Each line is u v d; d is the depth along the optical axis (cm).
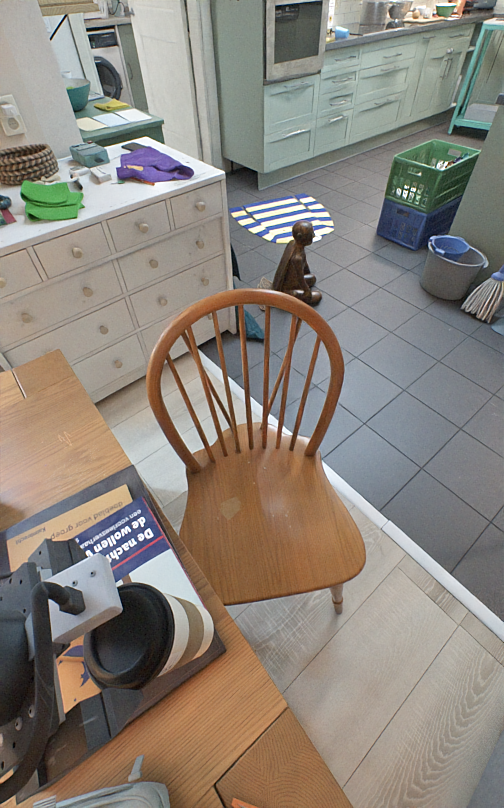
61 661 48.8
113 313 150.8
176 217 141.8
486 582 124.6
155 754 44.1
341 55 296.6
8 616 23.5
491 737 100.3
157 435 164.8
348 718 103.1
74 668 48.3
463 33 372.6
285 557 87.7
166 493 147.2
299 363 191.5
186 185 136.7
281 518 94.3
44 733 16.5
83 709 22.0
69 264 125.9
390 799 93.3
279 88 277.8
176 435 91.8
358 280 237.8
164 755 44.1
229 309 194.7
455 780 95.2
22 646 22.3
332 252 260.0
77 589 21.7
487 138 190.0
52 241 118.1
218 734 45.2
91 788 42.4
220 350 82.3
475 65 413.7
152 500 64.7
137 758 41.2
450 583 124.1
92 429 74.5
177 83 318.4
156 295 159.6
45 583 18.0
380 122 369.9
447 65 383.7
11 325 127.0
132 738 45.1
